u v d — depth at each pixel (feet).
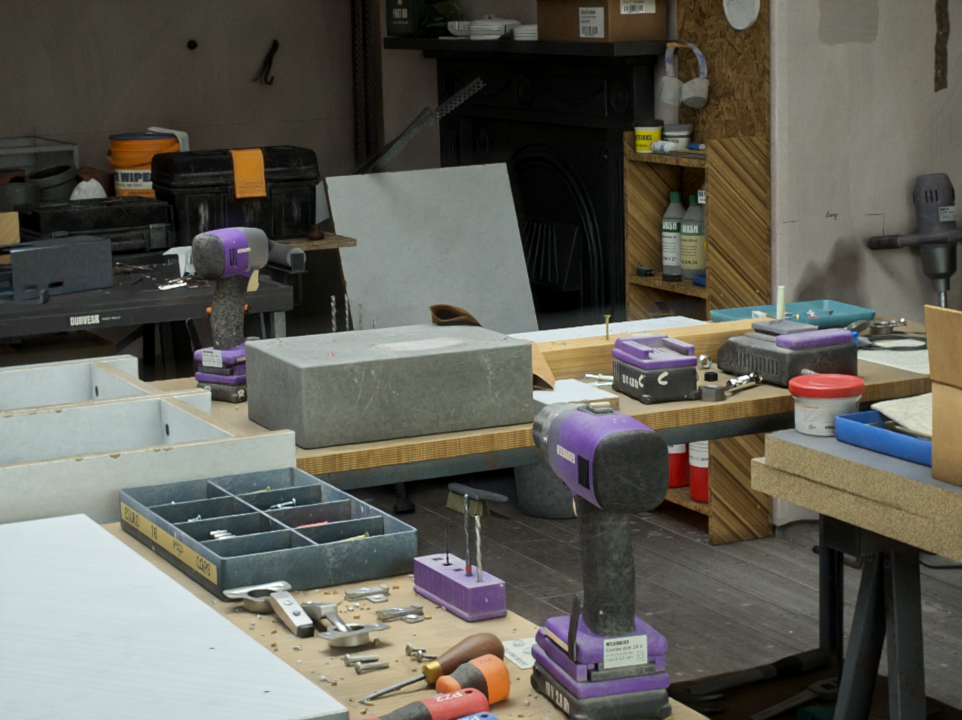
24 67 24.846
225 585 6.506
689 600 15.674
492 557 16.965
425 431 8.521
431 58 22.241
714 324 10.143
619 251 18.668
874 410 9.502
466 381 8.563
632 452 5.114
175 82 25.663
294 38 26.245
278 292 13.841
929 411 8.650
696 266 17.480
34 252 13.639
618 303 18.753
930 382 9.481
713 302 16.771
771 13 16.612
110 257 14.047
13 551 6.907
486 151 21.120
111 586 6.465
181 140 17.726
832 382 8.716
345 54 26.567
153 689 5.497
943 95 17.362
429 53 21.497
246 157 16.648
